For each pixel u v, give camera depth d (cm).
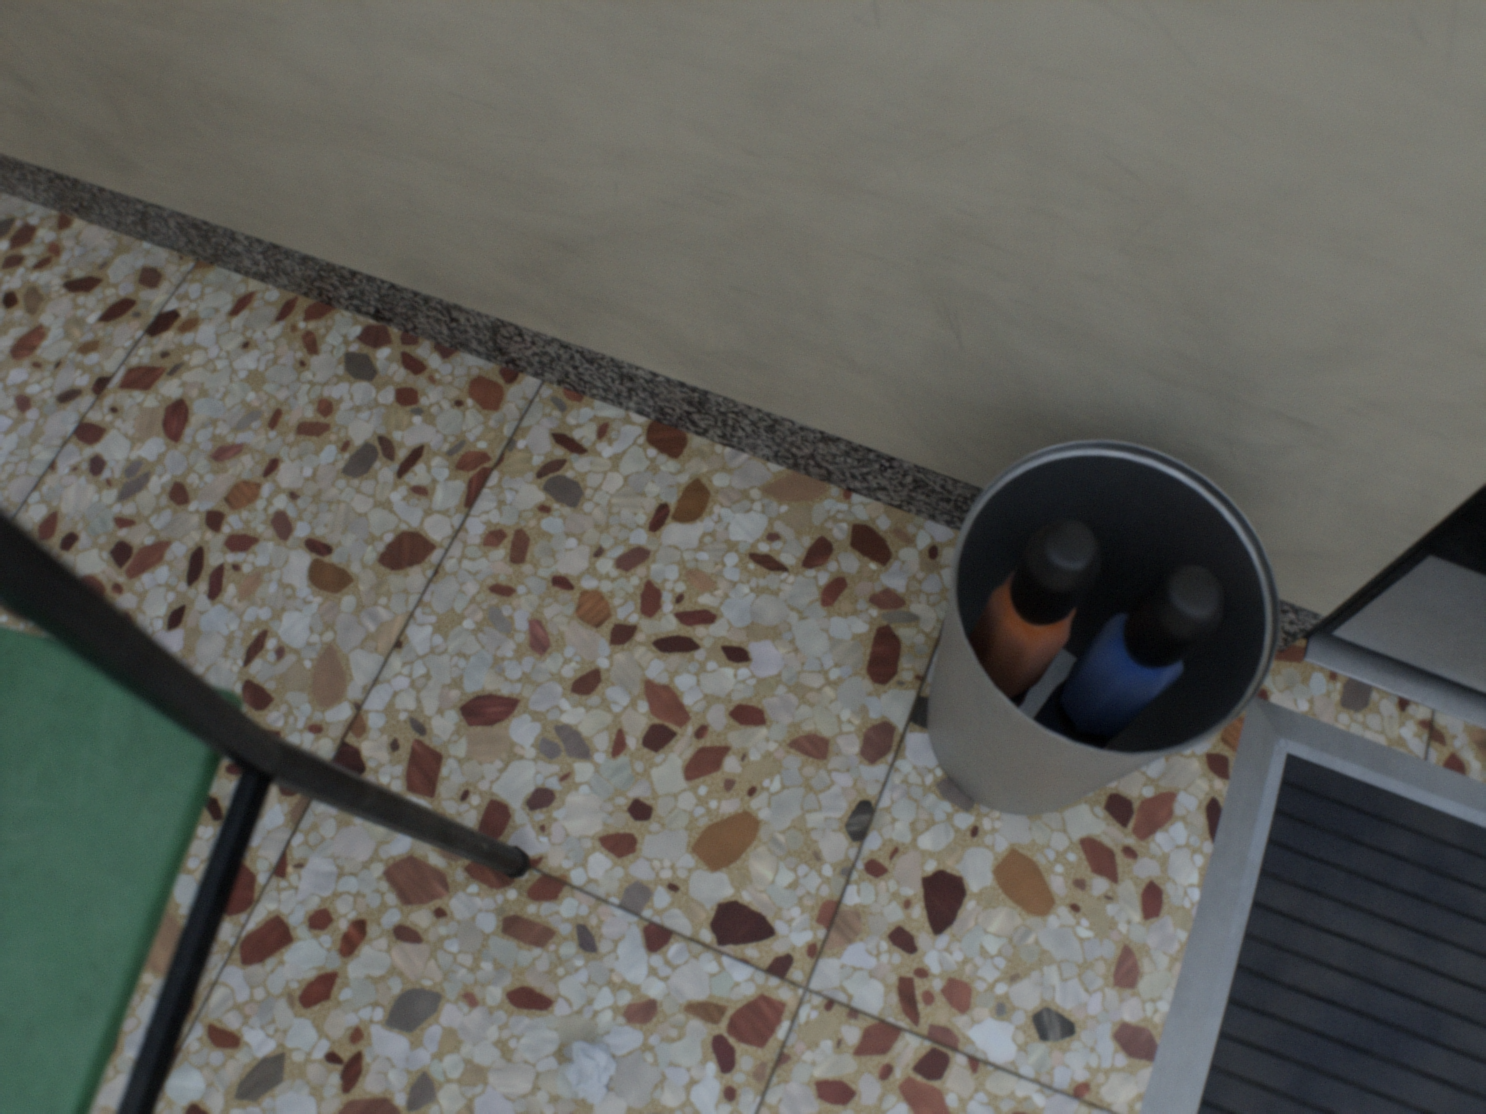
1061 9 51.8
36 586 28.7
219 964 87.4
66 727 48.6
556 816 92.4
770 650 98.2
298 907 89.4
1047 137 59.1
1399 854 88.5
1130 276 65.6
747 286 82.9
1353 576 82.2
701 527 103.3
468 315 104.6
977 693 70.1
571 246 87.5
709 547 102.4
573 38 66.9
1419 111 48.0
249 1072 83.8
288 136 89.3
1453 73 45.7
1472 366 59.5
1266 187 55.6
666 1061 84.1
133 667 35.2
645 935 88.2
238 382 111.4
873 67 59.9
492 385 110.3
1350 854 88.6
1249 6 47.4
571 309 96.1
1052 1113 81.7
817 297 80.6
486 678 97.6
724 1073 83.6
